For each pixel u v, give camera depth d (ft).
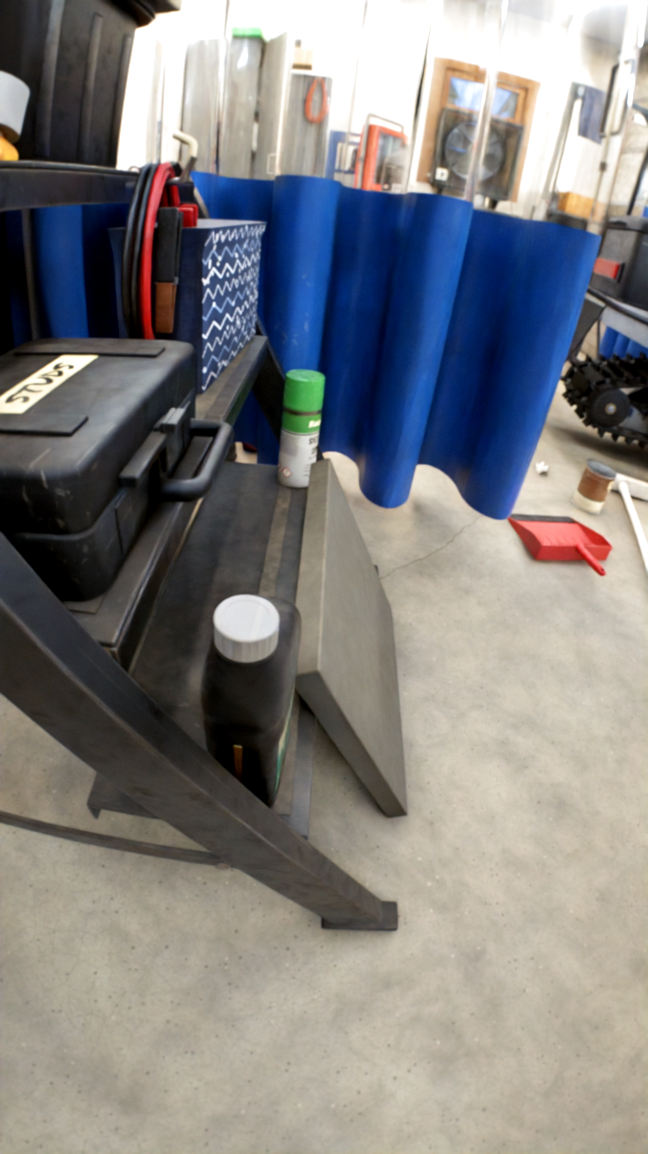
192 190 2.033
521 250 2.966
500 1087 1.304
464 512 4.495
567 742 2.653
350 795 2.324
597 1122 1.127
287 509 2.698
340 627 1.915
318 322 3.127
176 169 2.000
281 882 1.407
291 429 2.648
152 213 1.290
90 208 2.768
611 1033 1.434
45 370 1.084
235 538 2.457
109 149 1.671
